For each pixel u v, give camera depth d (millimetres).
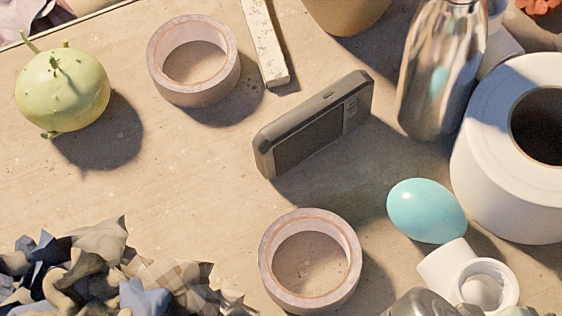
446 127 782
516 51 796
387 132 826
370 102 795
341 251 778
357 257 737
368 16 810
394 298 756
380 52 866
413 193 736
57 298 683
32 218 815
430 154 813
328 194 803
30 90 799
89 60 820
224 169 822
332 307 738
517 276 757
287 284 768
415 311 440
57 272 676
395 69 856
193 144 837
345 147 823
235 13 900
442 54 662
